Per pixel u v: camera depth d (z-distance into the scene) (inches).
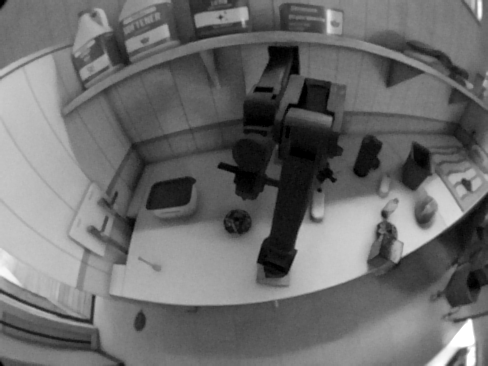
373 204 20.82
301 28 11.96
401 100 25.18
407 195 20.63
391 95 24.59
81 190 15.12
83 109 14.93
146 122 25.59
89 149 16.91
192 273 17.67
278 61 12.98
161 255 19.31
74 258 11.70
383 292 36.53
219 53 19.28
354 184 23.62
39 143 8.21
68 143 12.87
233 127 29.31
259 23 16.29
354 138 31.39
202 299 15.58
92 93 11.19
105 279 15.72
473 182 17.58
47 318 13.51
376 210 20.11
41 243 7.52
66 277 9.52
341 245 17.94
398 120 29.38
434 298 25.89
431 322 21.64
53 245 9.12
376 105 26.76
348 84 23.75
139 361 26.97
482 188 15.50
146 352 29.95
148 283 16.73
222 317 39.96
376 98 25.52
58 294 36.35
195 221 22.44
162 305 26.99
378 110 27.66
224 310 41.42
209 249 19.61
